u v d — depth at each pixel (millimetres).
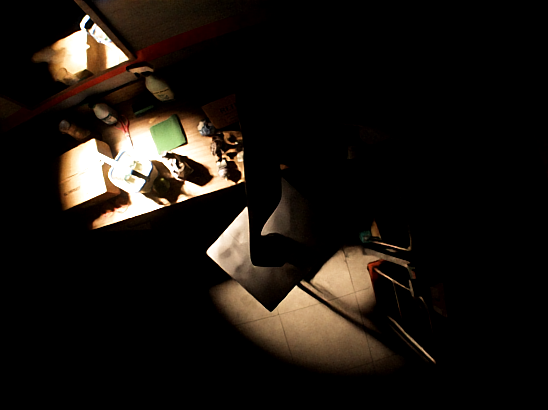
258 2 829
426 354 1061
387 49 1340
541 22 631
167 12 757
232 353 1862
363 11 990
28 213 1472
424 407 1732
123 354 1913
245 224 1036
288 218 1027
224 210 1934
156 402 1674
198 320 1894
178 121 1087
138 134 1109
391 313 1655
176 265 1931
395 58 1462
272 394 1821
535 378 991
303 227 1021
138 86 1063
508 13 743
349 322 1824
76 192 995
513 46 785
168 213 1960
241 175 1067
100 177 993
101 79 953
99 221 1096
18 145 1134
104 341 1930
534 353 1000
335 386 1796
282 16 928
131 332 1920
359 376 1790
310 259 1012
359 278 1841
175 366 1881
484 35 900
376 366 1786
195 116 1096
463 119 1226
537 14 632
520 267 1059
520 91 832
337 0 899
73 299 1747
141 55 910
